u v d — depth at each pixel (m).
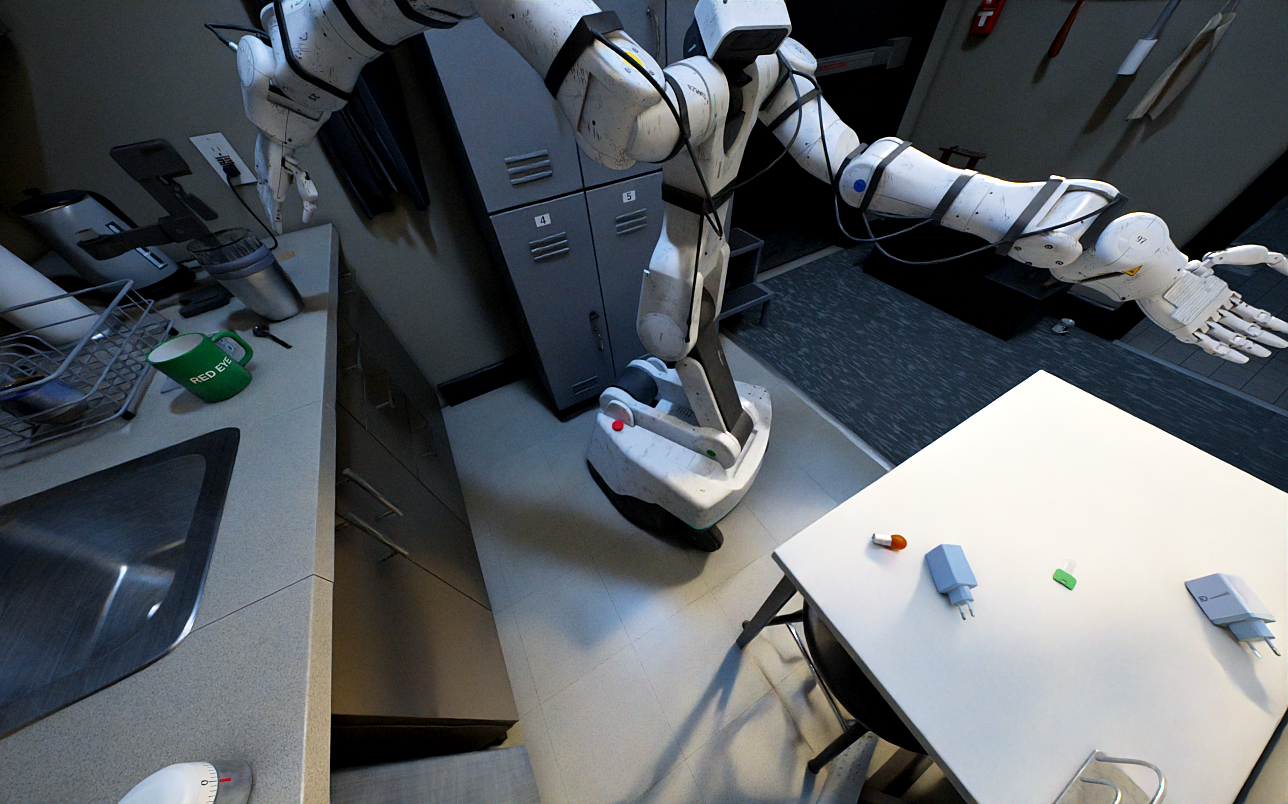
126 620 0.562
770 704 1.030
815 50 1.718
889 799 0.677
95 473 0.563
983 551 0.554
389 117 1.117
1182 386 1.670
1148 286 0.528
